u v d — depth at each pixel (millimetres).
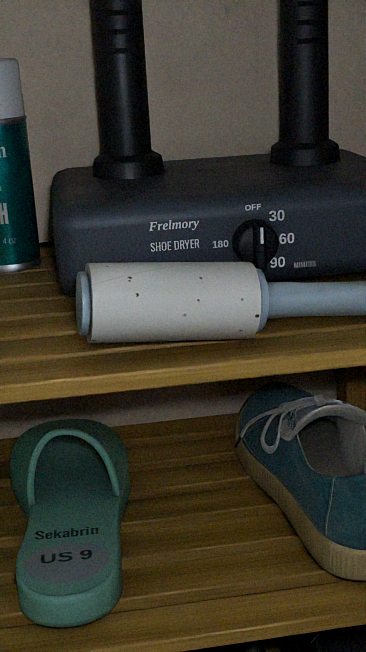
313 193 603
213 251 600
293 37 674
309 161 694
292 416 675
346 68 802
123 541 664
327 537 605
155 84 780
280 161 704
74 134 784
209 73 785
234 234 596
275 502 708
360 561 588
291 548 644
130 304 488
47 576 579
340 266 620
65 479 717
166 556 648
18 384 483
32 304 624
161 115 790
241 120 803
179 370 494
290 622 565
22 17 745
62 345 538
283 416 680
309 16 666
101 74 666
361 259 619
